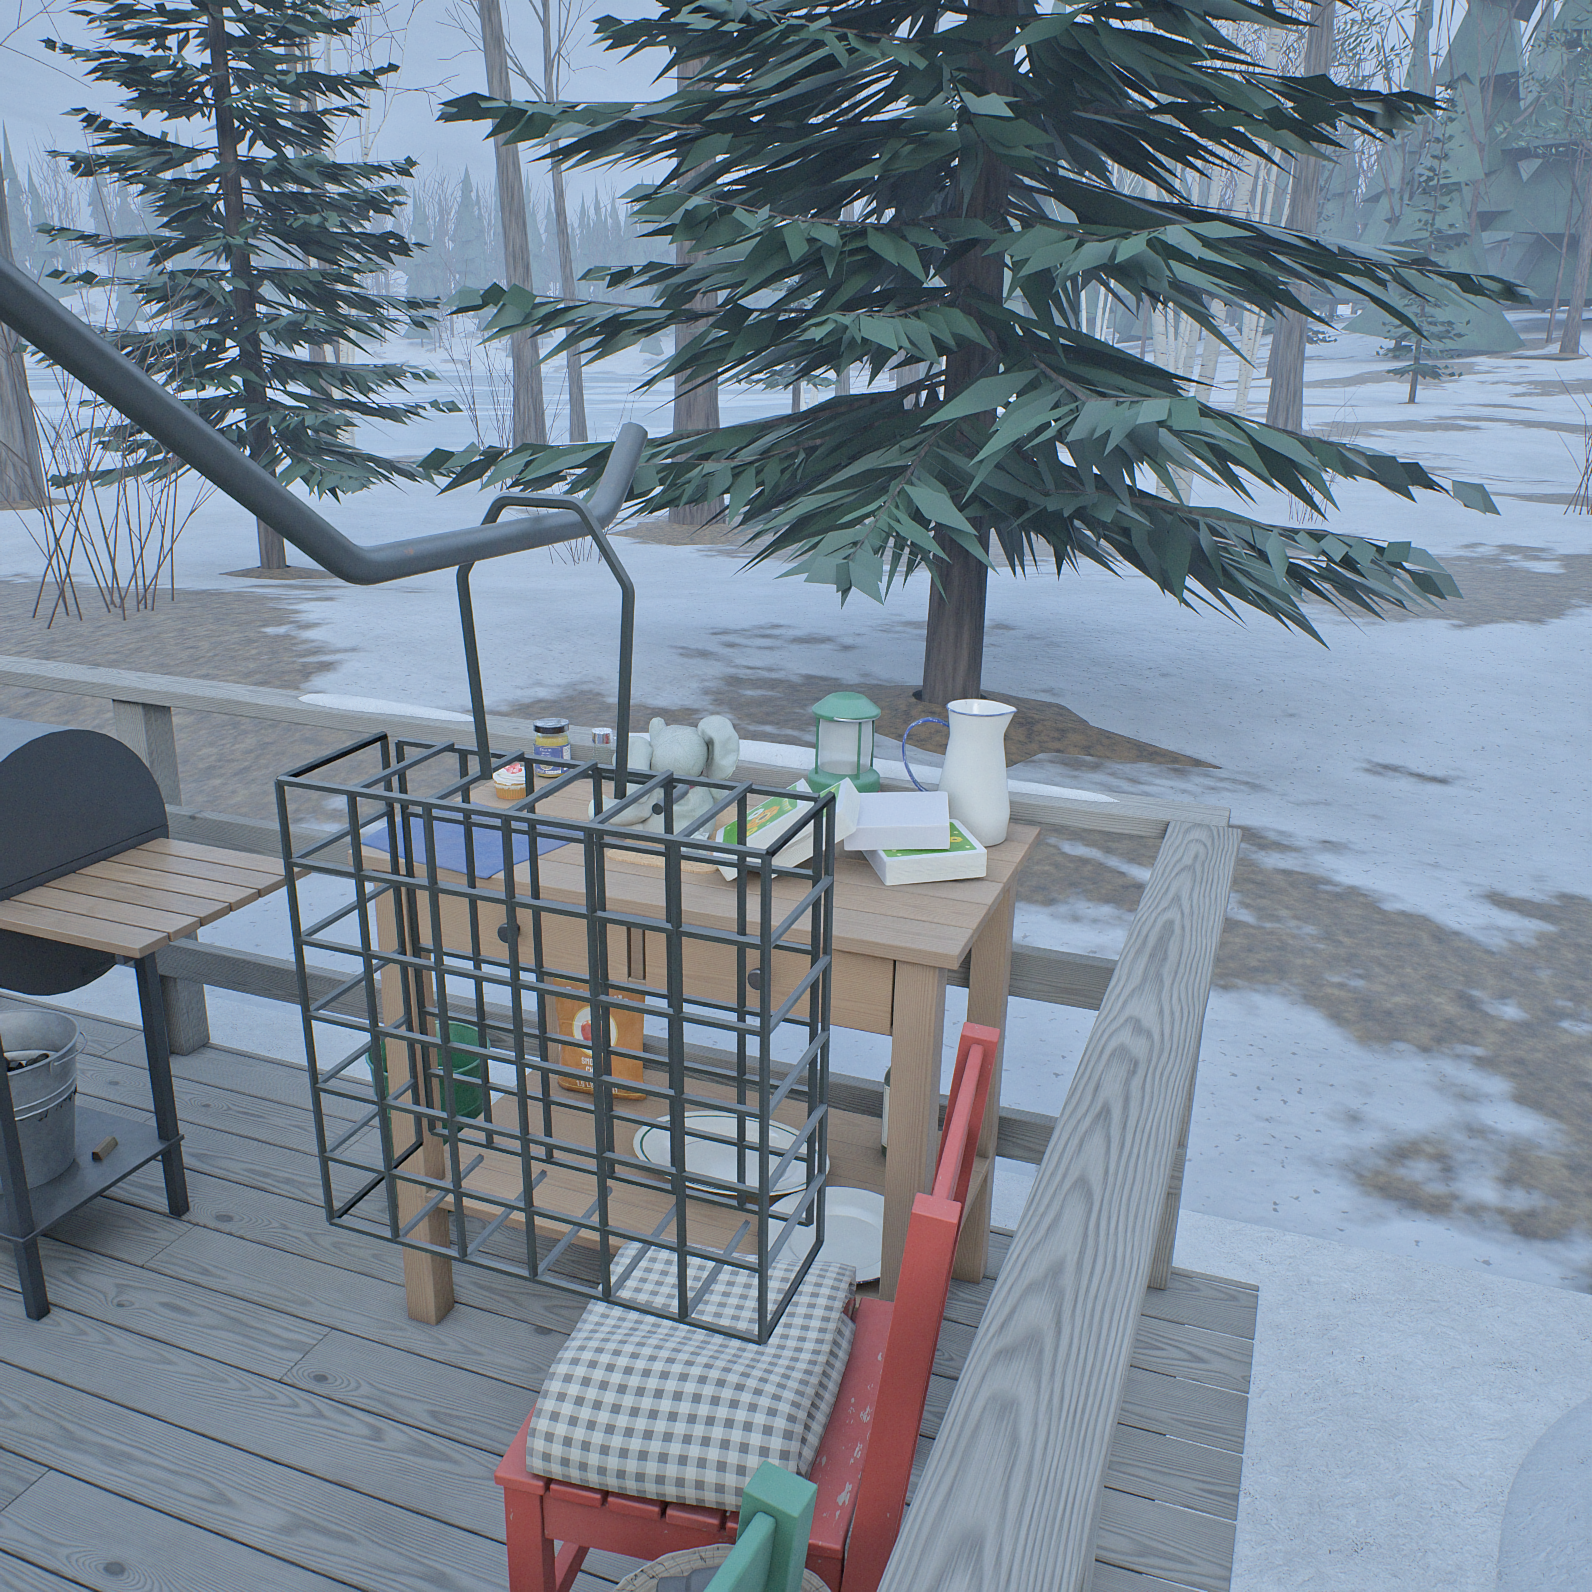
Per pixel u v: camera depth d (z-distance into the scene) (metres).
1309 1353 2.408
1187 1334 2.446
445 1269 2.429
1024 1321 1.079
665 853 0.389
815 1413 1.602
